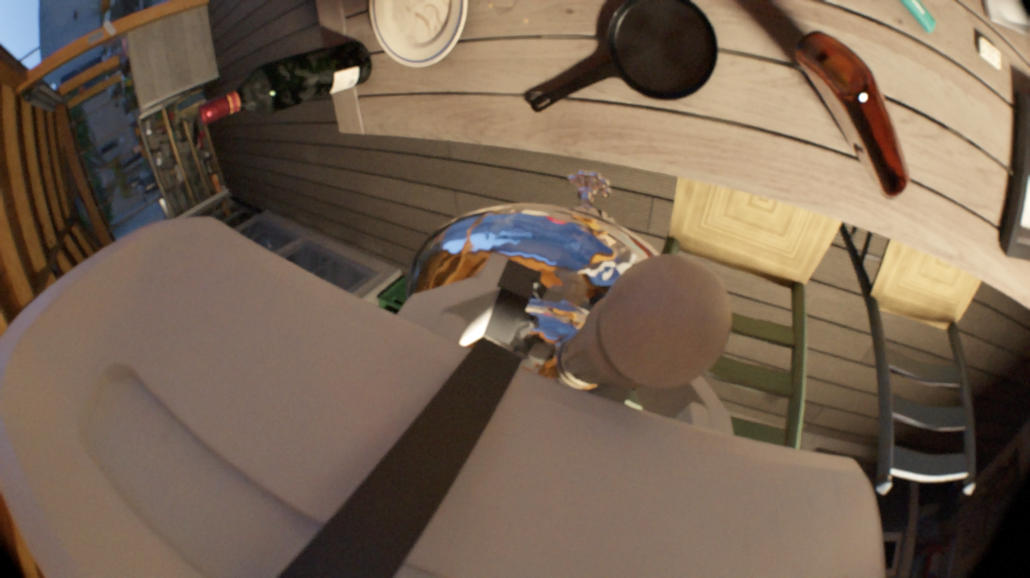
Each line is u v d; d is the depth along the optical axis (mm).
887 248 463
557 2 373
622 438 52
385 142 1813
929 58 135
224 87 2743
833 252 869
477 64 480
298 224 3052
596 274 117
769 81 288
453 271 130
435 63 516
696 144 375
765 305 1117
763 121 315
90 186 3273
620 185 1246
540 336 109
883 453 279
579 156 473
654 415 59
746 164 350
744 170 355
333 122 2006
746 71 299
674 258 58
